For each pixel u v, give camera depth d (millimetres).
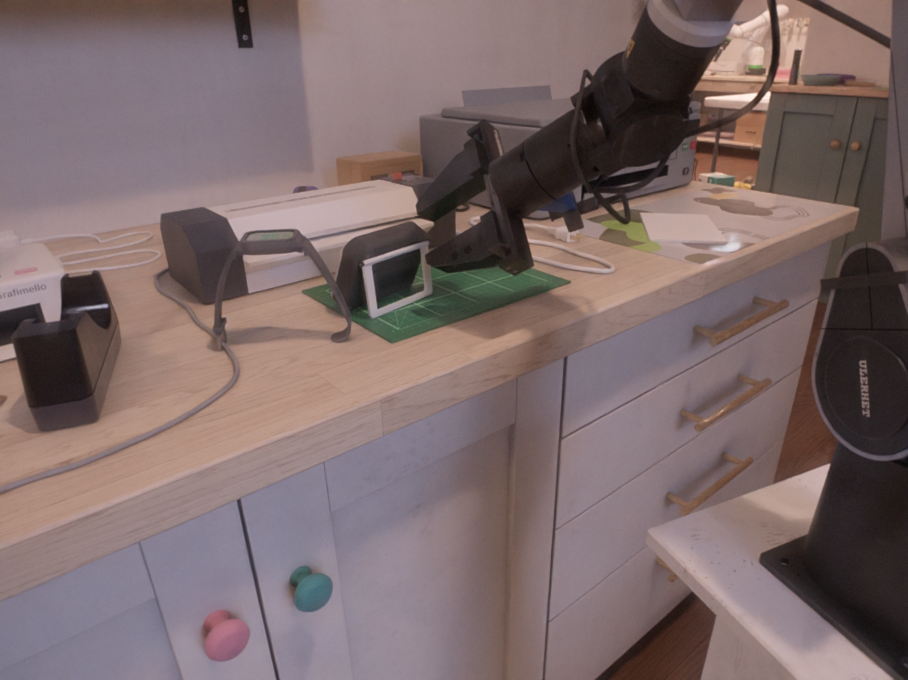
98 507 367
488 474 661
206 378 510
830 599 308
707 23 396
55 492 378
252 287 683
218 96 988
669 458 913
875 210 2352
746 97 3496
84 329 451
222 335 587
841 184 2412
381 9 1114
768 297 956
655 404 831
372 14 1106
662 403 843
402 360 534
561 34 1404
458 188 583
